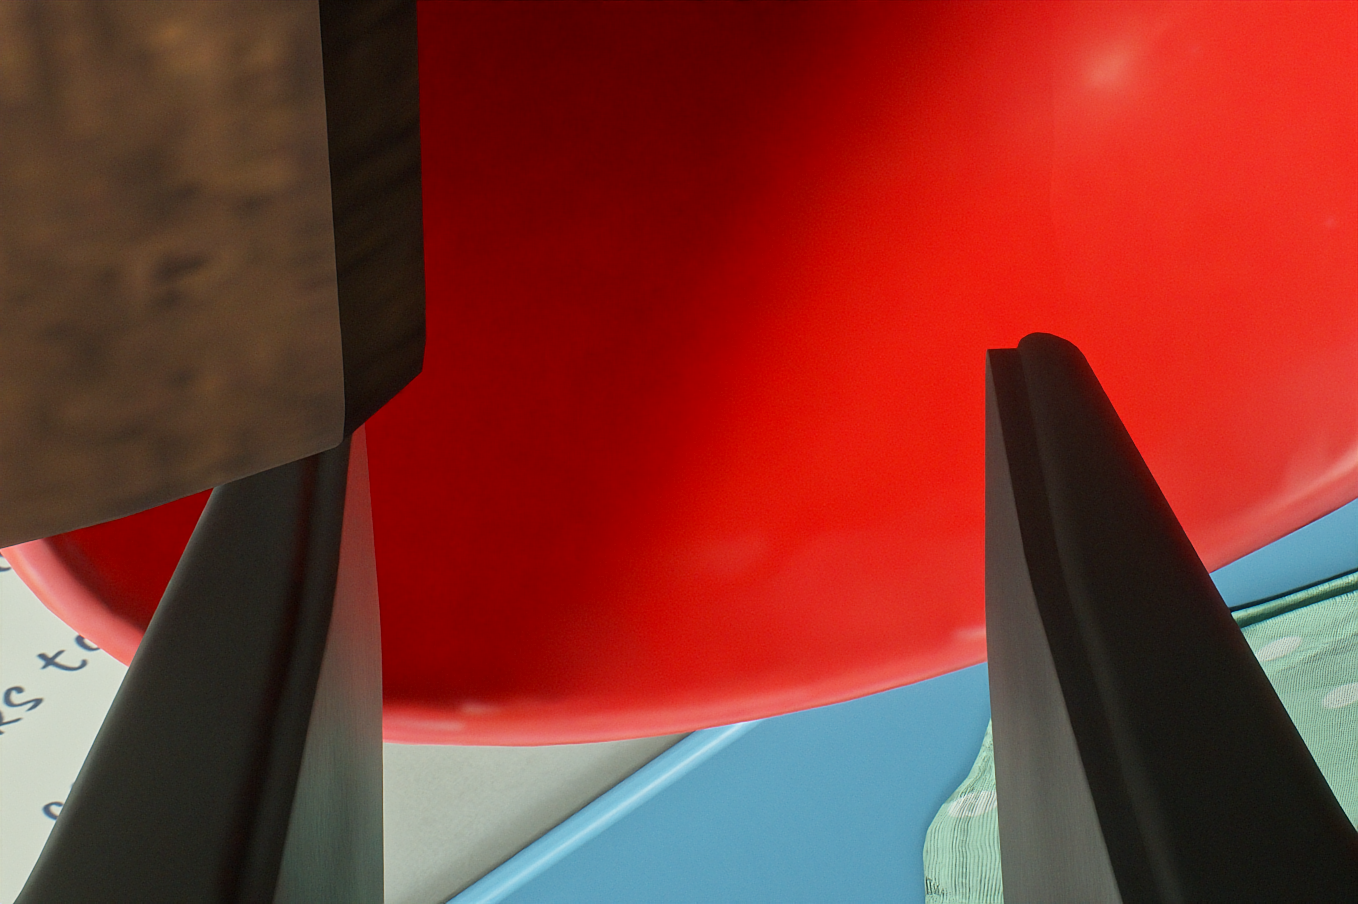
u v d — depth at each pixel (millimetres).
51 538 205
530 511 245
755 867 489
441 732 235
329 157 57
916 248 259
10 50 52
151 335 59
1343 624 474
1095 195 257
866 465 252
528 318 252
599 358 253
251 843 105
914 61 264
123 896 103
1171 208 254
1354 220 247
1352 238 247
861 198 261
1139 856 104
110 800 106
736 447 252
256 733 109
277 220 58
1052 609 114
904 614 248
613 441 250
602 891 480
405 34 56
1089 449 121
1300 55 251
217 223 57
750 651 246
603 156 261
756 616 247
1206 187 253
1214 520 247
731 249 259
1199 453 249
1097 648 112
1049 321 255
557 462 248
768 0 268
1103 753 108
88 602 211
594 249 257
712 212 260
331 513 120
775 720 457
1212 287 251
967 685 466
